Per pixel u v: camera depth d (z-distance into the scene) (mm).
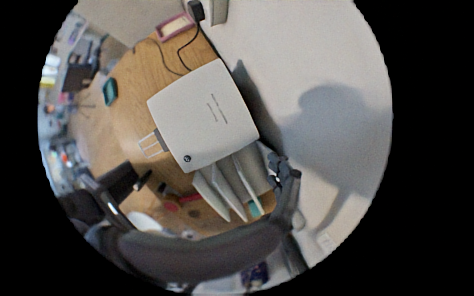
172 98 194
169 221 1236
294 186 55
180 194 375
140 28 291
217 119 197
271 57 126
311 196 120
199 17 144
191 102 194
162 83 342
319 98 76
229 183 356
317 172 103
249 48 164
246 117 197
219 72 191
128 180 531
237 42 188
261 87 207
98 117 1082
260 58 153
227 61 318
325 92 64
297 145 156
